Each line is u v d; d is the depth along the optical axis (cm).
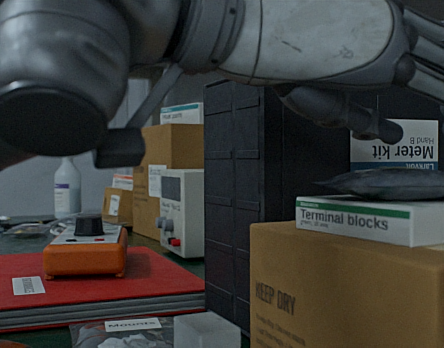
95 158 29.3
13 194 221.5
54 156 26.4
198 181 90.1
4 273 68.6
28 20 24.0
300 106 33.9
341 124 37.6
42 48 23.5
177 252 92.6
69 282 63.3
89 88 24.6
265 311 39.1
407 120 52.3
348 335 29.9
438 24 35.6
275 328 37.7
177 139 107.9
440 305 24.4
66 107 23.6
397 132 40.1
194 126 109.5
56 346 49.3
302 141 48.0
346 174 36.4
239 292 50.6
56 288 60.3
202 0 30.2
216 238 55.0
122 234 73.8
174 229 94.2
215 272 55.4
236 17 31.2
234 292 51.7
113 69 25.6
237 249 50.5
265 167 46.6
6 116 23.9
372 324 28.2
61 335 52.4
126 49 27.0
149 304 58.2
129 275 67.0
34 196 224.7
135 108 224.6
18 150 26.7
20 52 23.4
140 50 30.1
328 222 35.2
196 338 34.7
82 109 23.8
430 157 53.5
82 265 63.9
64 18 24.3
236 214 50.9
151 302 58.6
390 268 27.1
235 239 51.5
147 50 30.2
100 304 56.2
